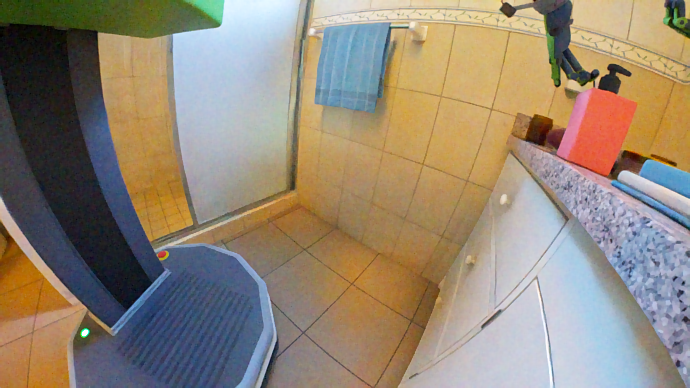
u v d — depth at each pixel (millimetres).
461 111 674
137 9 158
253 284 543
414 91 764
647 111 265
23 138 112
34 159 133
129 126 929
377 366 536
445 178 780
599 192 102
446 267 867
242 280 546
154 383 213
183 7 188
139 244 378
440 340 382
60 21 108
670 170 67
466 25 563
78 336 198
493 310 238
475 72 601
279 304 721
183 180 742
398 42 734
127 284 327
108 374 177
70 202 202
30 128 121
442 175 785
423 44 679
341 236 1201
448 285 674
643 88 258
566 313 101
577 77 223
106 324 245
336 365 529
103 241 274
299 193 1414
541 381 80
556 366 78
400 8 677
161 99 1056
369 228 1102
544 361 92
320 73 914
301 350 561
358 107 839
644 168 93
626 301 54
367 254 1086
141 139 1025
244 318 434
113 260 296
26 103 107
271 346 437
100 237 267
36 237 134
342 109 1002
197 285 480
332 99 900
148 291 391
